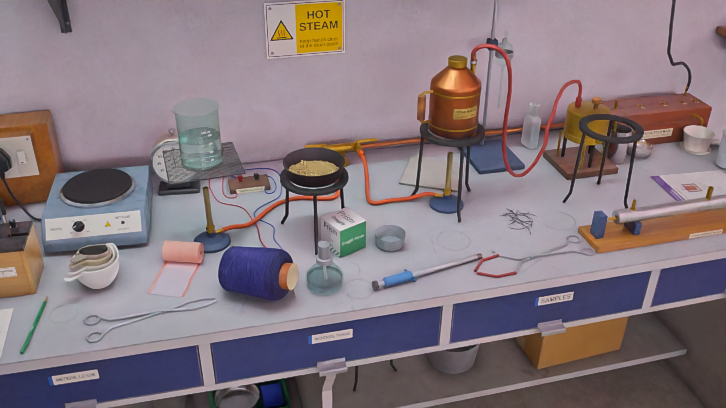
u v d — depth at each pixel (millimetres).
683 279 1614
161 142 1689
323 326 1413
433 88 1550
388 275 1483
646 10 1987
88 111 1739
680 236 1593
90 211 1542
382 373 2157
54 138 1705
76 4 1607
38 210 1692
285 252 1391
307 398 1870
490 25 1892
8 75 1647
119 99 1743
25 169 1632
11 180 1678
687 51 2092
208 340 1335
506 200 1746
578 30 1966
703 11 2036
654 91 2136
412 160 1909
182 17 1682
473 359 2158
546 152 1930
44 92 1688
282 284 1365
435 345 1518
